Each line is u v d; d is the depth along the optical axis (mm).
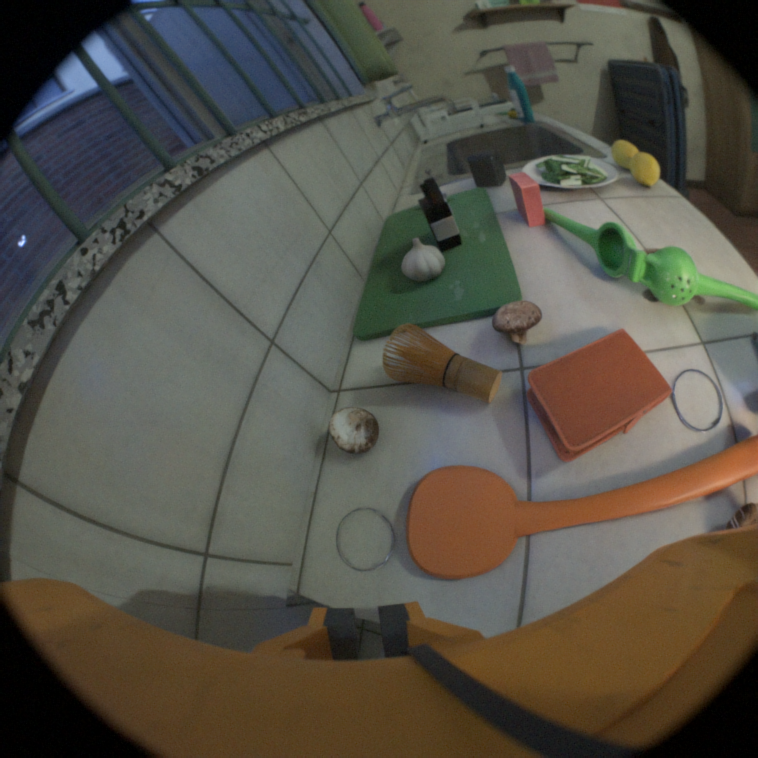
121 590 77
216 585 146
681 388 150
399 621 63
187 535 141
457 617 147
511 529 163
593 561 129
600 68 667
